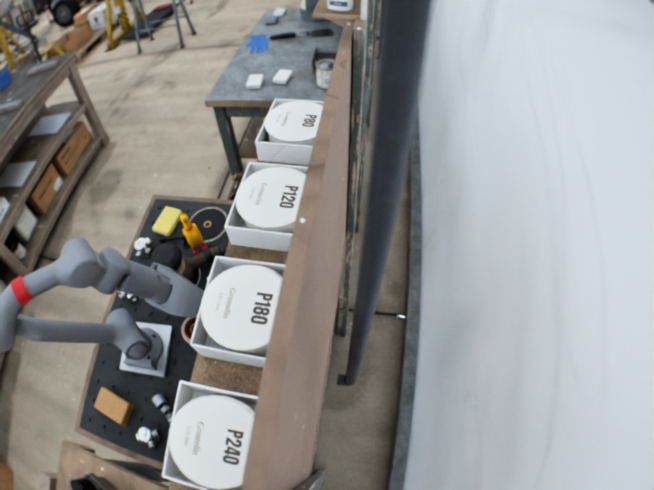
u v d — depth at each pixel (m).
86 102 2.239
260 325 0.487
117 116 2.847
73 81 2.042
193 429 0.409
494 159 0.885
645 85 0.268
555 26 0.483
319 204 0.396
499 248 0.809
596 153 0.406
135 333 0.758
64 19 4.696
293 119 0.704
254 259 0.603
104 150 2.606
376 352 1.755
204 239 1.055
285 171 0.630
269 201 0.596
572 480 0.323
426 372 1.417
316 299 0.472
